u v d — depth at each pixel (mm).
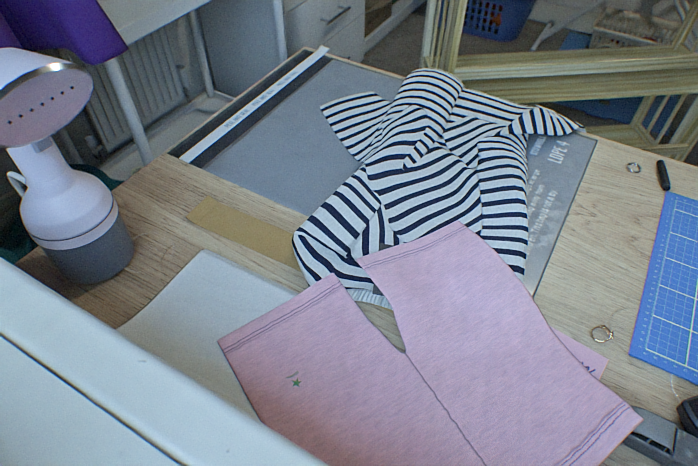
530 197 696
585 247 635
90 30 796
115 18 1144
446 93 818
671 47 1673
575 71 1379
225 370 515
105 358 320
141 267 608
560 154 760
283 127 801
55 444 283
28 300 349
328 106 832
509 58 1615
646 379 515
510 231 610
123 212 671
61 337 330
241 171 728
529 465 453
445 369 516
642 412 457
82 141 1652
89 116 1576
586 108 2145
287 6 1644
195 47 1809
